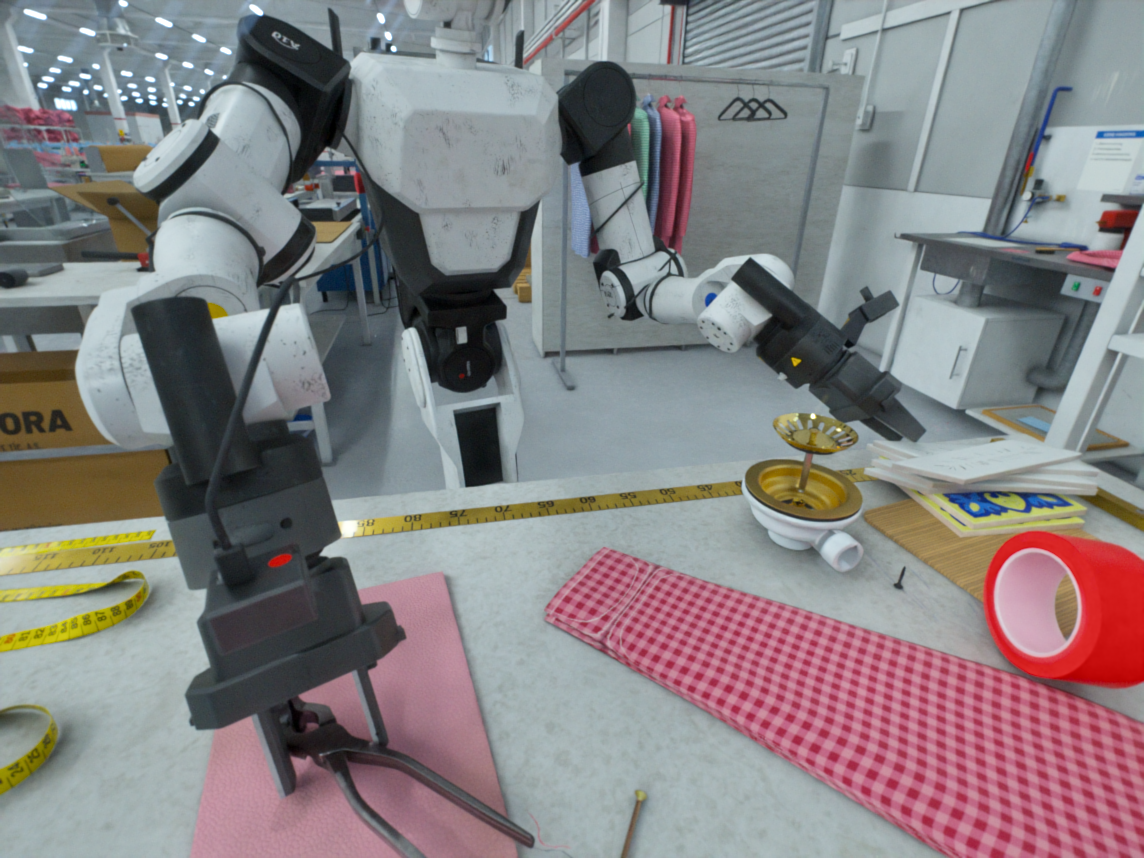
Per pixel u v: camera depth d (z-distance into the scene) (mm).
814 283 4001
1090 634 401
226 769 375
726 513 661
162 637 479
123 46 16707
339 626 353
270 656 337
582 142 846
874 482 731
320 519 351
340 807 355
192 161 466
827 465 769
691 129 2860
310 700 423
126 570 552
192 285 391
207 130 481
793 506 559
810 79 3420
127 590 528
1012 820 353
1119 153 2477
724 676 445
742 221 3699
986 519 623
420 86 691
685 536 620
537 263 3710
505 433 980
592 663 464
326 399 373
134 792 365
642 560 570
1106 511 681
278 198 530
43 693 428
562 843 343
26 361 1797
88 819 350
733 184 3585
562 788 373
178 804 359
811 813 362
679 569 571
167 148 469
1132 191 2371
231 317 347
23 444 1684
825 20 4274
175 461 332
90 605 510
